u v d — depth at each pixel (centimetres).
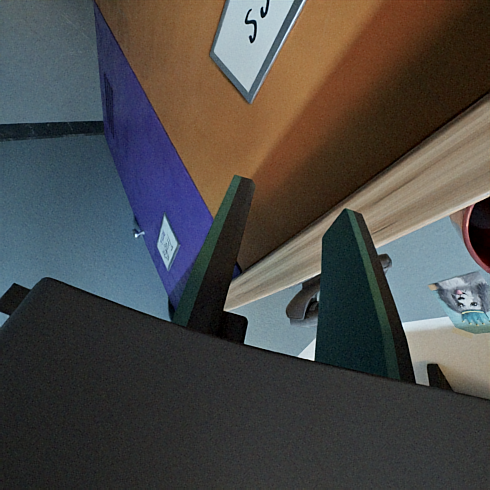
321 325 6.9
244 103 15.4
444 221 37.9
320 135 11.6
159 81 25.5
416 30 6.9
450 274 39.3
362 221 7.0
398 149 8.8
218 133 19.2
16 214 50.7
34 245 49.7
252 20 12.0
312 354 71.0
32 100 58.0
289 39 10.9
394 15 7.2
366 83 8.9
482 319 36.4
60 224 54.9
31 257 48.3
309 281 34.9
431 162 6.1
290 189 14.8
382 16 7.5
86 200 61.3
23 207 52.2
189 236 32.3
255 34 12.2
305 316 34.1
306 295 34.0
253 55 12.9
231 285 20.1
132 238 62.7
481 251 13.2
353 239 6.4
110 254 57.8
